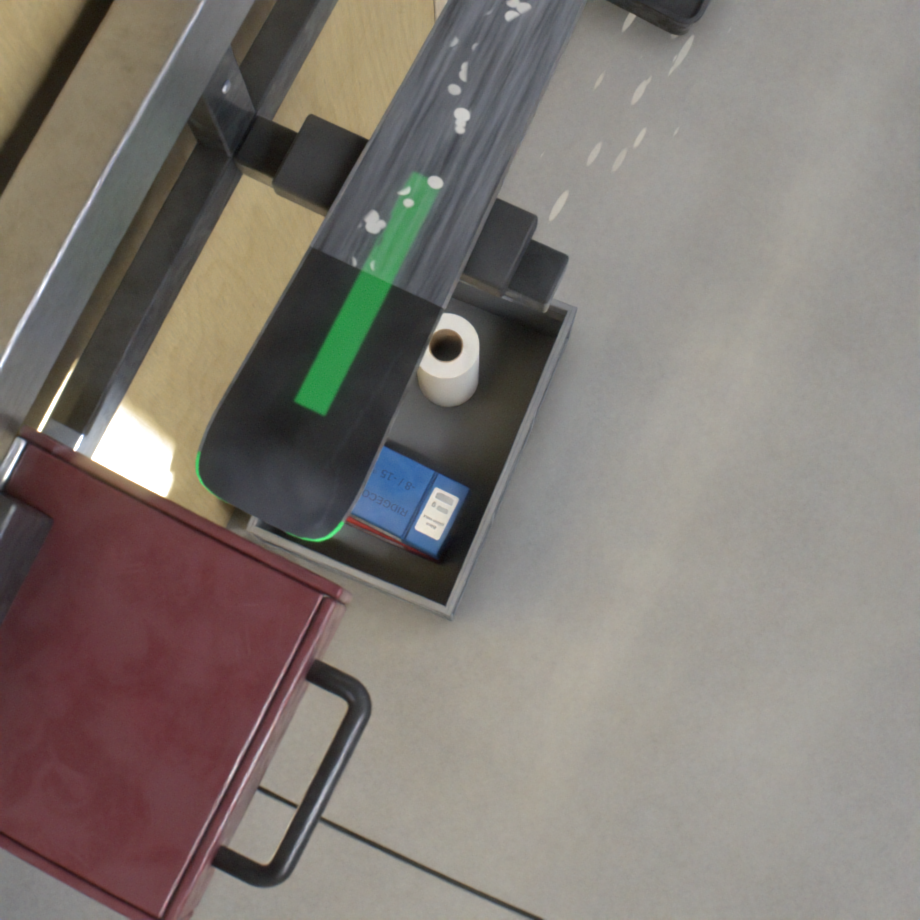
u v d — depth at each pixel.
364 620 1.931
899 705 1.884
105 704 0.811
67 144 0.859
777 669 1.904
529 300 1.113
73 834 0.786
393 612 1.935
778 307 2.067
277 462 1.025
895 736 1.870
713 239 2.100
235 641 0.824
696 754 1.868
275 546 1.945
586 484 1.990
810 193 2.121
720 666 1.907
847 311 2.064
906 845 1.821
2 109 0.859
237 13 0.950
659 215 2.112
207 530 0.845
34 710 0.810
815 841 1.826
